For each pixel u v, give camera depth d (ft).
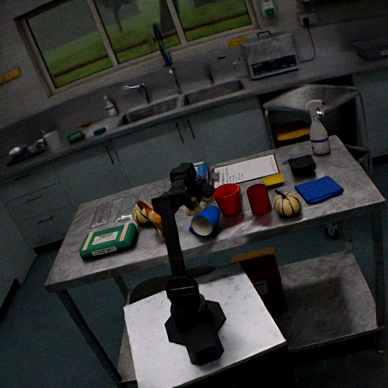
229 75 11.662
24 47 11.197
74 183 11.861
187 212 6.083
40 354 9.538
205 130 10.864
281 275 8.041
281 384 6.937
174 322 4.739
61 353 9.339
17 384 8.963
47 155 11.301
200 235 5.581
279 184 5.935
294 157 6.452
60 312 10.589
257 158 6.836
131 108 12.339
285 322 7.093
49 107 12.365
